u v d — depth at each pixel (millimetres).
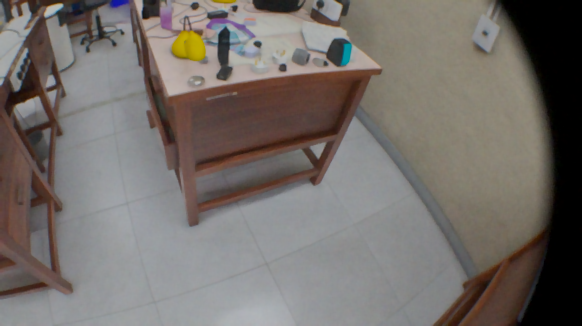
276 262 1419
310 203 1654
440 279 1385
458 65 1167
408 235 1569
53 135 1606
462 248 1429
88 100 2051
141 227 1460
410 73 1547
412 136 1710
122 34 2774
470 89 1145
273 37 1063
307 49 1030
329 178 1781
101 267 1293
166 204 1561
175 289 1283
